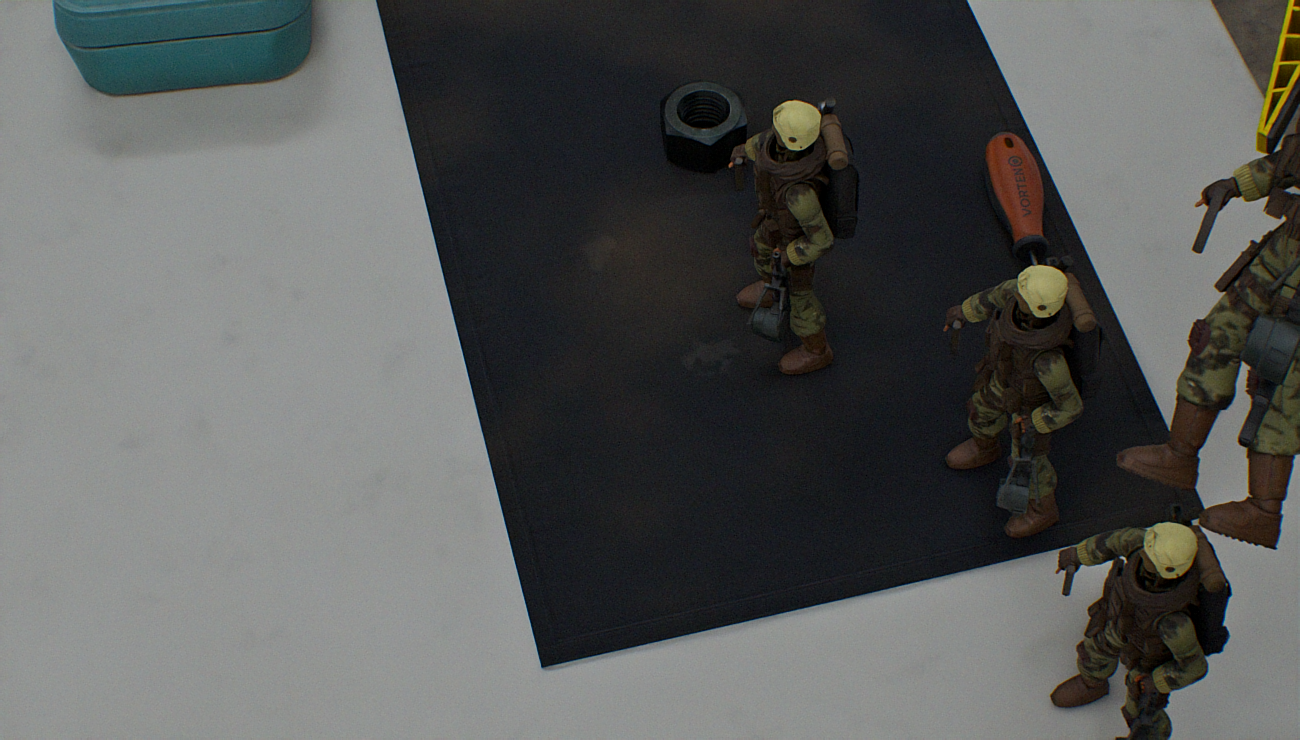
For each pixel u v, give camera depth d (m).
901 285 1.172
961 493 1.097
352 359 1.158
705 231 1.197
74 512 1.107
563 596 1.068
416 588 1.077
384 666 1.053
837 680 1.043
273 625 1.067
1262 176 0.702
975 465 1.103
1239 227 1.195
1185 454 0.710
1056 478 1.062
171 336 1.170
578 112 1.249
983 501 1.093
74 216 1.220
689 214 1.204
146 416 1.140
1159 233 1.193
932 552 1.077
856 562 1.075
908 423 1.121
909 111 1.244
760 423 1.124
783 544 1.082
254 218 1.215
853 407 1.128
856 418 1.124
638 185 1.217
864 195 1.209
